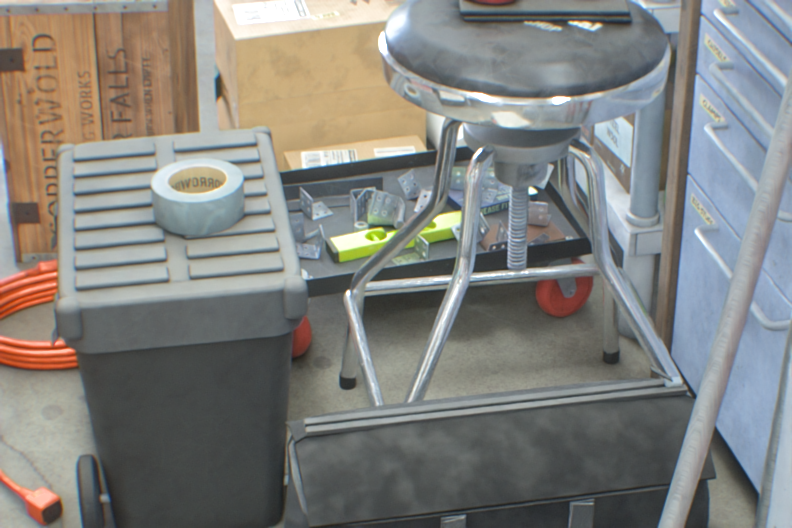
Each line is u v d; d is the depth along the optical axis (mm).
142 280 2172
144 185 2370
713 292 2416
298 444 2075
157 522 2379
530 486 2076
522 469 2079
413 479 2055
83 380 2231
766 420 2297
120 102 2827
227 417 2293
